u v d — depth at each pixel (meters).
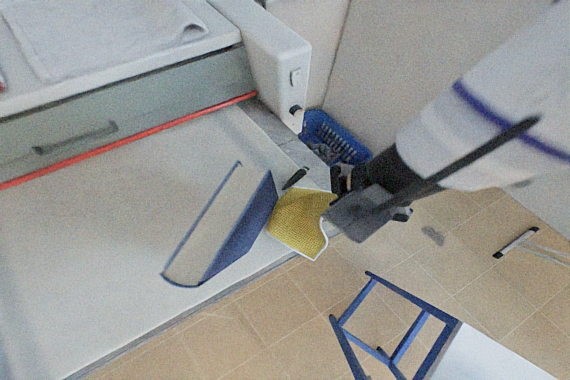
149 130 0.449
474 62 0.551
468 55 0.551
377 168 0.189
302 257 1.158
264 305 1.067
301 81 0.404
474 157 0.096
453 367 0.472
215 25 0.360
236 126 0.504
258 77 0.443
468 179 0.135
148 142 0.482
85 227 0.406
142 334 0.345
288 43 0.340
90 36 0.328
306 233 0.409
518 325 1.060
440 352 0.492
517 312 1.082
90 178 0.446
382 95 0.869
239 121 0.510
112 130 0.378
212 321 1.036
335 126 1.204
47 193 0.431
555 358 1.011
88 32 0.333
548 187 1.120
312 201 0.392
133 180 0.445
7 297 0.359
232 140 0.488
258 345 1.003
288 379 0.958
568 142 0.093
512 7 0.437
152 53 0.331
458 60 0.576
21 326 0.344
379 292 1.102
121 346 0.338
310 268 1.138
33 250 0.389
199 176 0.452
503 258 1.182
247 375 0.960
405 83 0.750
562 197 1.100
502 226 1.251
